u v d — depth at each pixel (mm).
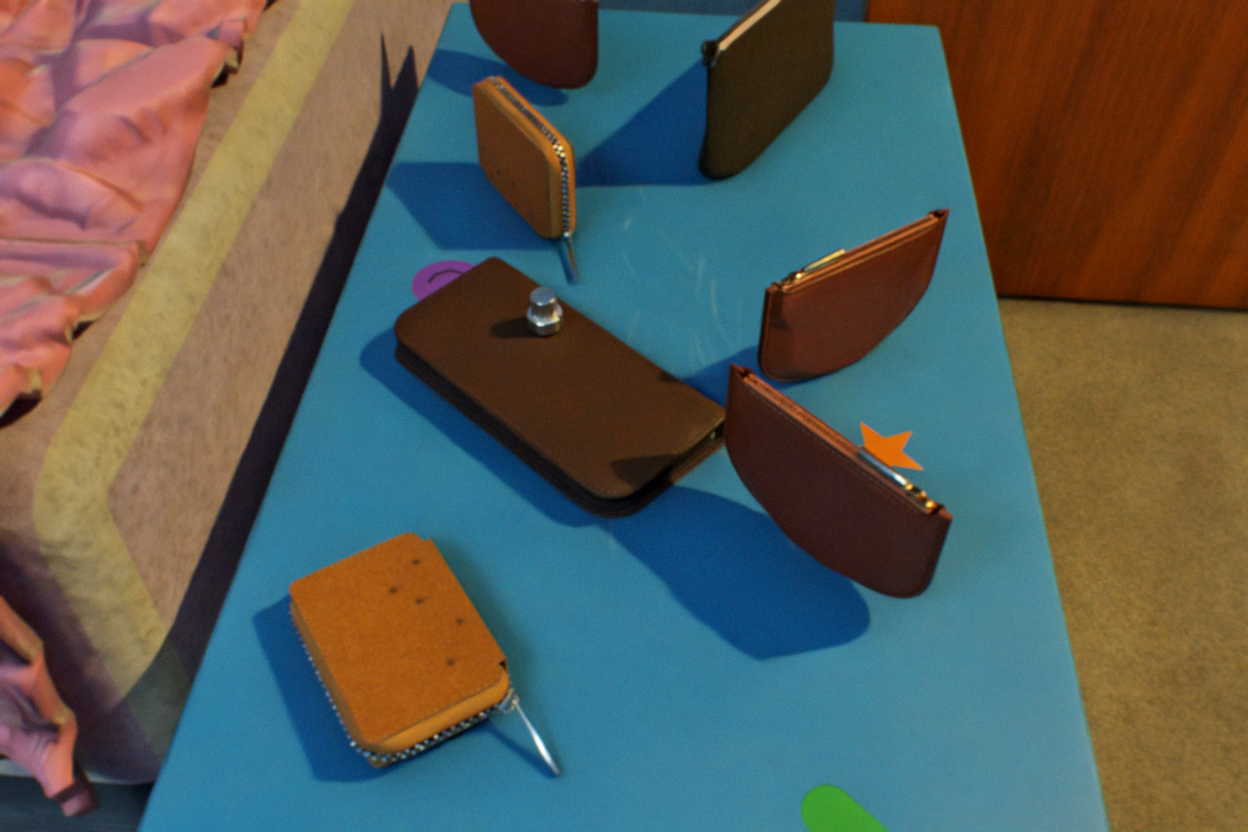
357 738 499
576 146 846
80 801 595
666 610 570
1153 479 1268
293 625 546
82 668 575
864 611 571
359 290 732
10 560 512
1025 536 604
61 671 574
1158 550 1202
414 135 853
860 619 567
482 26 912
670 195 806
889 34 964
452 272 745
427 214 787
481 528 603
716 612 569
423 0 1060
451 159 832
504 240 769
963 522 610
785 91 835
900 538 528
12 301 550
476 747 518
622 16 980
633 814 498
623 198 802
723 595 576
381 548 568
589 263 753
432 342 665
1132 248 1399
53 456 513
